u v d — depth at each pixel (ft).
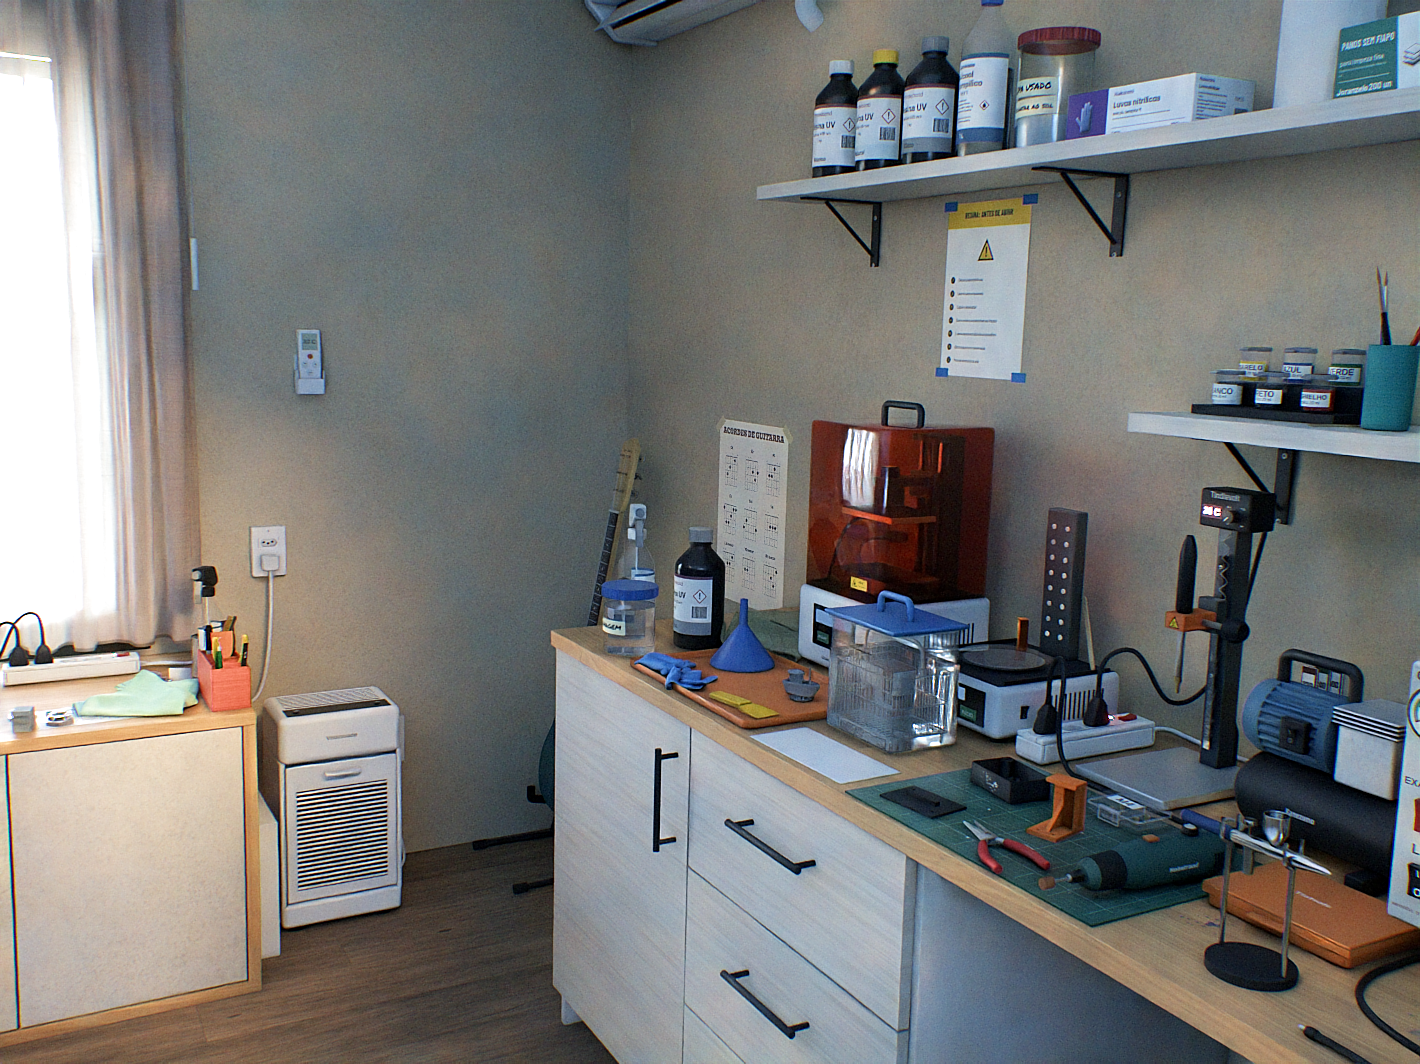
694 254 10.521
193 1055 8.302
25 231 9.112
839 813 5.564
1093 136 5.892
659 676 7.143
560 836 8.438
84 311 9.337
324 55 10.139
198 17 9.699
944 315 7.859
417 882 10.836
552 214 11.175
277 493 10.453
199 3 9.689
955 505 7.433
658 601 11.416
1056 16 6.959
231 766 8.779
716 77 10.072
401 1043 8.470
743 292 9.887
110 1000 8.647
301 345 10.278
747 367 9.894
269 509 10.442
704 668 7.437
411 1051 8.382
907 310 8.172
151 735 8.500
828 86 8.018
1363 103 4.774
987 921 5.441
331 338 10.470
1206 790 5.570
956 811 5.344
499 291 11.057
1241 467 6.087
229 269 10.043
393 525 10.929
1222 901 4.191
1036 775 5.585
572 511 11.669
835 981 5.722
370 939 9.845
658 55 10.878
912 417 8.183
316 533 10.643
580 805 8.122
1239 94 5.735
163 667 9.819
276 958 9.536
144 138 9.536
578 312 11.416
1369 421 5.010
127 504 9.732
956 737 6.344
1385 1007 3.934
